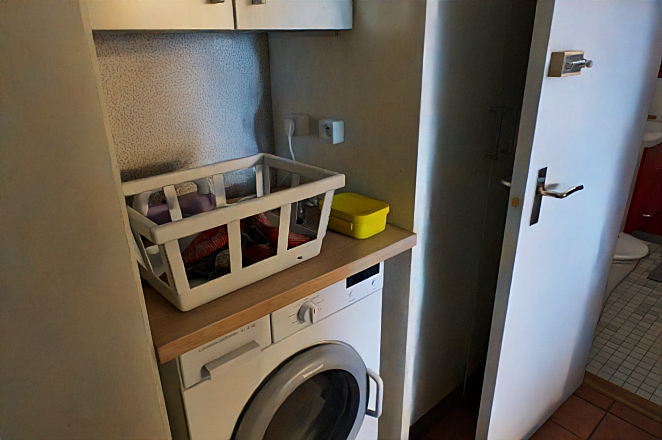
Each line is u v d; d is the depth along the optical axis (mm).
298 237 1046
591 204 1380
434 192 1291
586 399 1826
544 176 1107
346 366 1176
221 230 1045
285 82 1444
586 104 1157
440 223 1357
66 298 633
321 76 1308
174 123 1330
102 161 616
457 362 1705
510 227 1133
